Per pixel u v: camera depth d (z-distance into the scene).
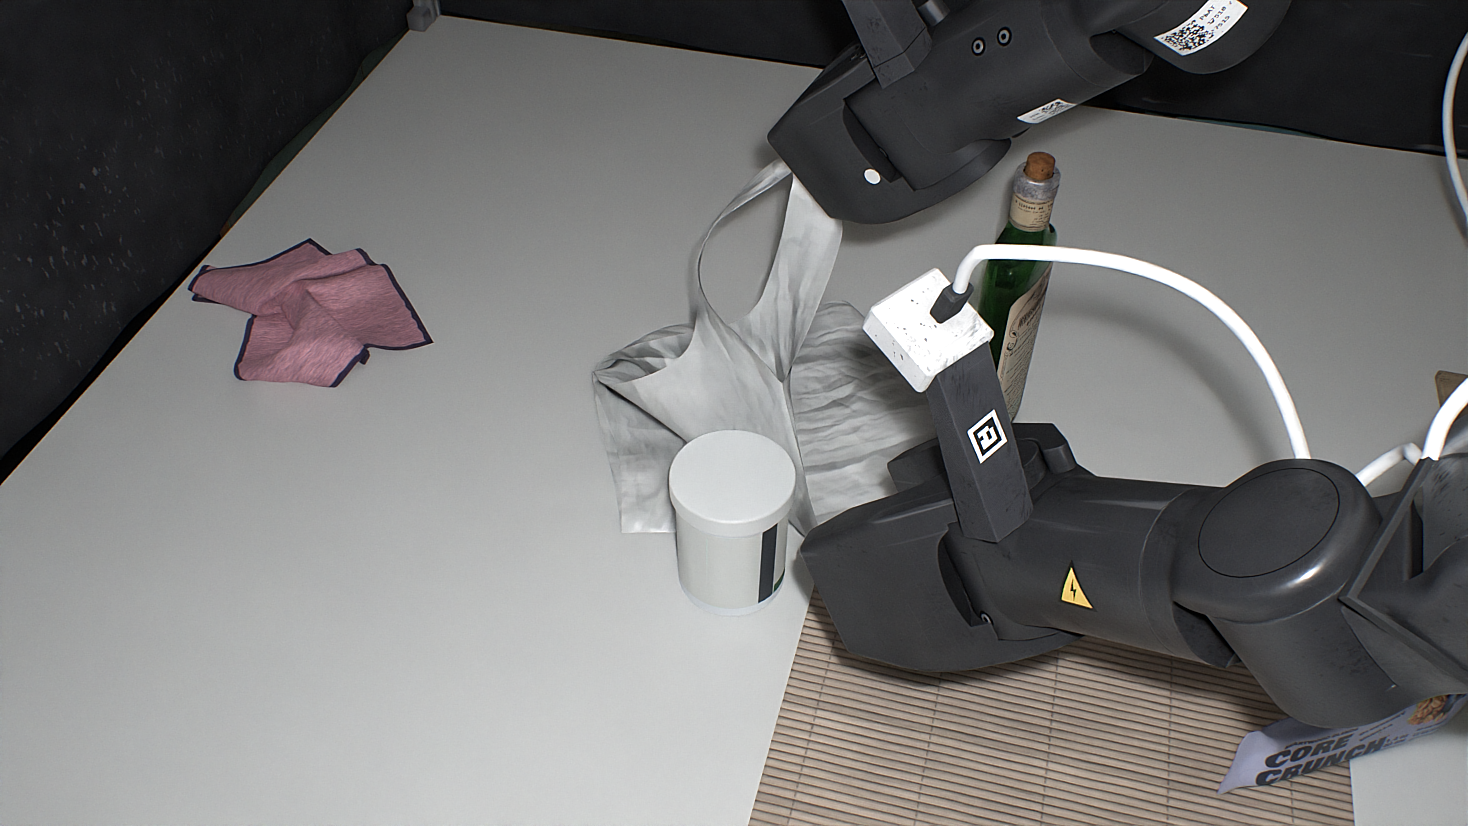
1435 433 0.416
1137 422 0.935
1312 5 1.134
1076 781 0.726
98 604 0.811
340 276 1.018
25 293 0.883
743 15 1.271
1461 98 1.149
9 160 0.848
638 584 0.826
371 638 0.795
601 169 1.155
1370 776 0.735
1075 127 1.211
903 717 0.754
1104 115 1.226
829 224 0.764
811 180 0.718
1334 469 0.434
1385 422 0.937
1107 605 0.494
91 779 0.726
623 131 1.199
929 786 0.723
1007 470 0.525
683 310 1.018
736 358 0.789
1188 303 1.030
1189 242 1.087
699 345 0.813
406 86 1.251
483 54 1.296
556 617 0.807
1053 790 0.722
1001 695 0.765
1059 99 0.587
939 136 0.629
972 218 1.108
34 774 0.727
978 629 0.574
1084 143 1.192
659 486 0.869
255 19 1.095
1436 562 0.391
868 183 0.682
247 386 0.952
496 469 0.896
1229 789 0.718
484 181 1.140
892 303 0.506
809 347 0.967
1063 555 0.512
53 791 0.720
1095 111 1.231
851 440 0.901
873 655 0.611
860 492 0.872
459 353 0.980
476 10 1.345
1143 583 0.474
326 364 0.943
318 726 0.751
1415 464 0.425
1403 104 1.163
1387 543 0.406
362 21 1.270
